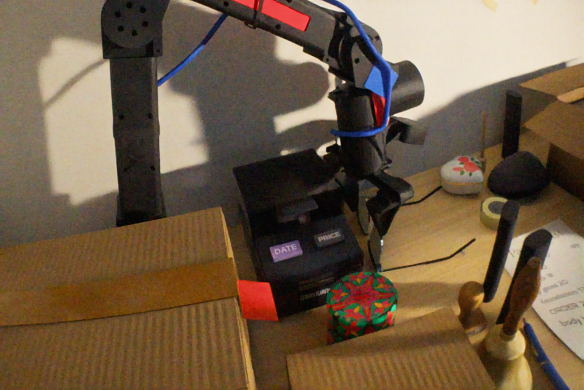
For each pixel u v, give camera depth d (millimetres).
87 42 548
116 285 362
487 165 613
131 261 391
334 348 335
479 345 306
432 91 610
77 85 570
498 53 589
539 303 339
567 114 427
